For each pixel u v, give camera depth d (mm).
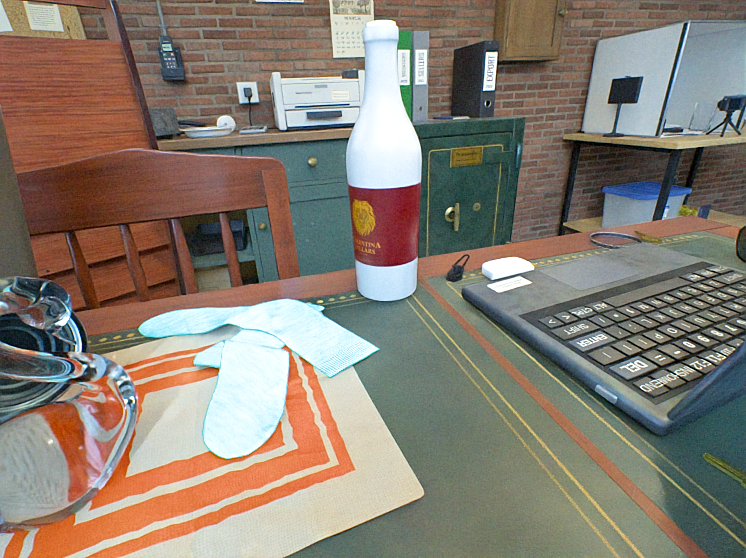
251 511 215
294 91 1422
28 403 235
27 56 749
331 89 1453
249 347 336
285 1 1657
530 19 1898
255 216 1515
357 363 335
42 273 910
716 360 290
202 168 522
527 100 2167
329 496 221
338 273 517
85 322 425
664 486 218
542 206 2488
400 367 327
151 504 220
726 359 201
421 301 434
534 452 243
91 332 404
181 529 207
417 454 246
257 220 1524
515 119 1627
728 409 268
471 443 252
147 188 507
